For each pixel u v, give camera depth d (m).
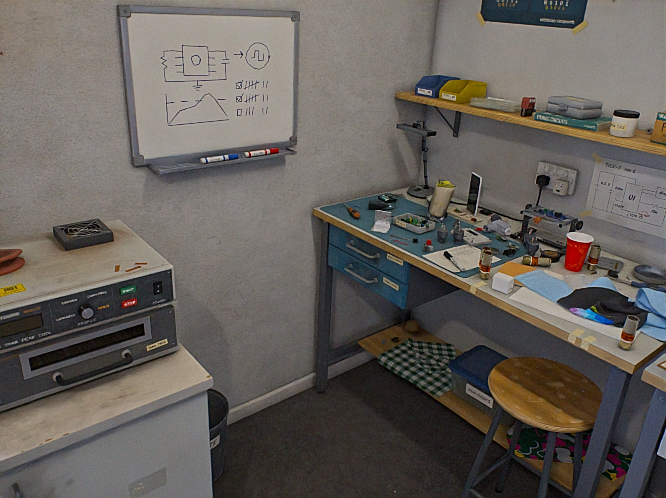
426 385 2.281
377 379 2.644
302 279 2.319
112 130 1.634
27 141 1.503
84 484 1.250
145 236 1.812
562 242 1.988
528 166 2.114
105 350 1.275
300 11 1.890
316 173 2.174
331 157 2.194
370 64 2.160
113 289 1.255
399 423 2.373
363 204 2.257
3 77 1.420
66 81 1.514
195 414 1.385
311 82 2.016
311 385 2.565
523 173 2.137
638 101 1.761
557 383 1.658
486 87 2.139
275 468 2.113
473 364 2.199
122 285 1.266
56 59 1.481
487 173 2.266
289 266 2.249
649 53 1.707
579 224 1.843
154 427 1.319
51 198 1.591
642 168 1.792
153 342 1.350
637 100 1.763
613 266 1.799
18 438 1.139
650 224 1.811
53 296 1.179
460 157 2.355
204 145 1.821
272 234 2.139
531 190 2.126
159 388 1.305
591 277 1.677
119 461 1.289
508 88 2.109
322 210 2.175
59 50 1.478
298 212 2.183
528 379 1.669
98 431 1.199
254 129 1.919
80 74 1.530
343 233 2.123
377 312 2.709
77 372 1.251
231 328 2.168
